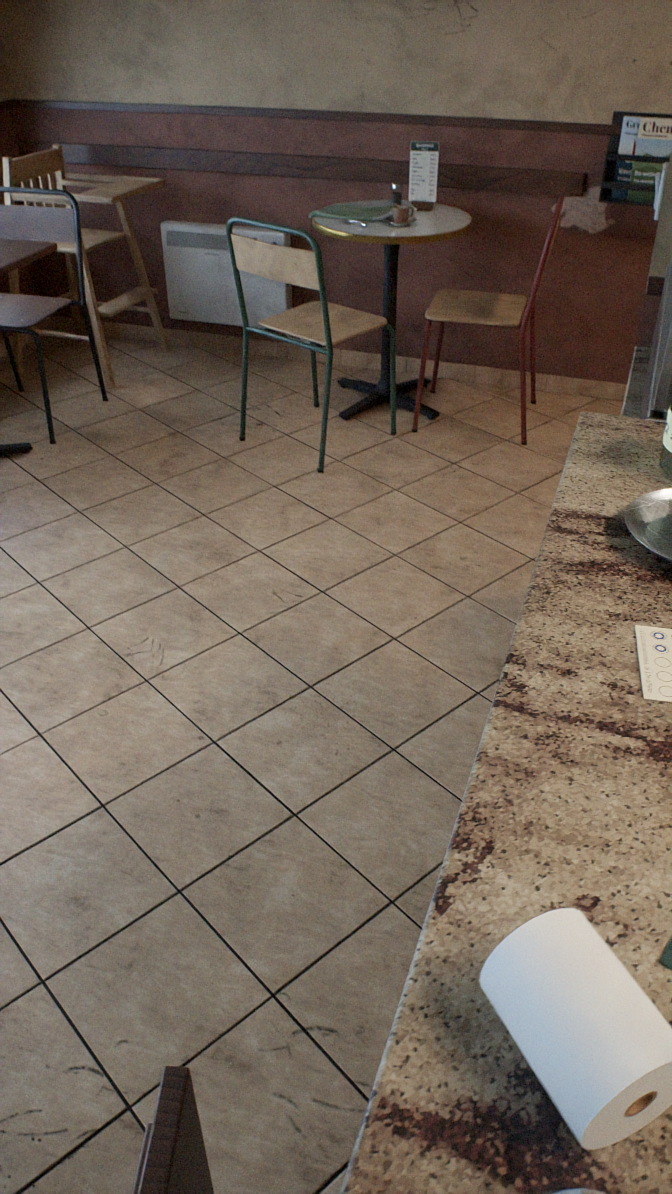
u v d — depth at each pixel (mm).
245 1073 1524
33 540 2930
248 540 2926
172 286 4139
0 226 3520
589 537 796
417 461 3381
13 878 1851
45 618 2583
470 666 2405
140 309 4221
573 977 388
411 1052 421
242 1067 1532
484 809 542
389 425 3642
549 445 3491
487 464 3360
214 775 2086
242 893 1822
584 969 390
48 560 2832
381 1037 1576
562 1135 390
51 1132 1443
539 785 558
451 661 2423
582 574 748
